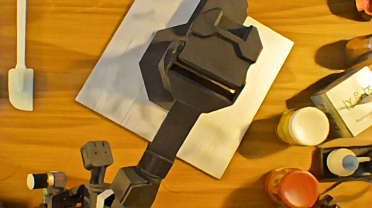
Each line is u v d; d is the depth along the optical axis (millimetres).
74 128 1048
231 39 633
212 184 1074
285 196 980
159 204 1056
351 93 1041
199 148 1068
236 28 655
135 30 1072
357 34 1146
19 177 1025
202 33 630
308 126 999
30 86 1037
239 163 1086
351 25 1146
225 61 635
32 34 1053
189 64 637
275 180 1046
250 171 1087
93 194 808
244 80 640
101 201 789
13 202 1019
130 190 710
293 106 1112
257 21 1109
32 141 1034
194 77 661
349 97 1040
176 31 1074
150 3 1081
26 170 1028
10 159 1026
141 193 733
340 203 1107
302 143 994
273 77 1102
